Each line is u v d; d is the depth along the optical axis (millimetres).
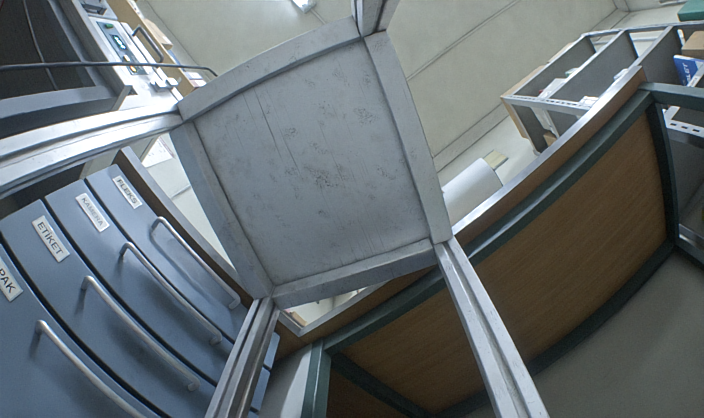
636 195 531
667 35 661
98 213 396
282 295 533
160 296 432
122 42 641
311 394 503
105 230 396
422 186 459
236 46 2226
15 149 131
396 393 729
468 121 2445
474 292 355
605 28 1975
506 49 2205
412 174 458
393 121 452
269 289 545
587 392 526
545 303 633
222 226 486
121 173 497
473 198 1494
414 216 517
